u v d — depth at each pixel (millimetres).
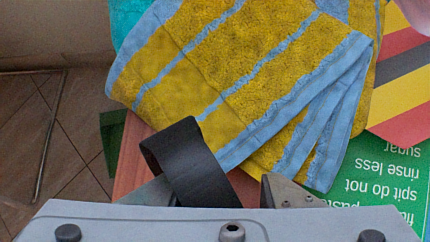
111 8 346
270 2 261
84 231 73
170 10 274
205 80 277
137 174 304
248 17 266
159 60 283
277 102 261
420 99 261
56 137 1199
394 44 301
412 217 253
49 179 1149
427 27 306
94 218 78
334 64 251
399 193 260
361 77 251
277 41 264
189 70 279
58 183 1138
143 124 319
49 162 1171
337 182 269
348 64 247
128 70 294
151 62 285
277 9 260
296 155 259
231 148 270
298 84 256
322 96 251
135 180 303
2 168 1199
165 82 284
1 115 1283
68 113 1222
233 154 270
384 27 307
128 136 318
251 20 266
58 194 1124
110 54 1166
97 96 1223
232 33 269
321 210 84
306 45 259
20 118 1258
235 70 271
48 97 1264
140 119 321
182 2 268
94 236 72
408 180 262
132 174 305
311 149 256
